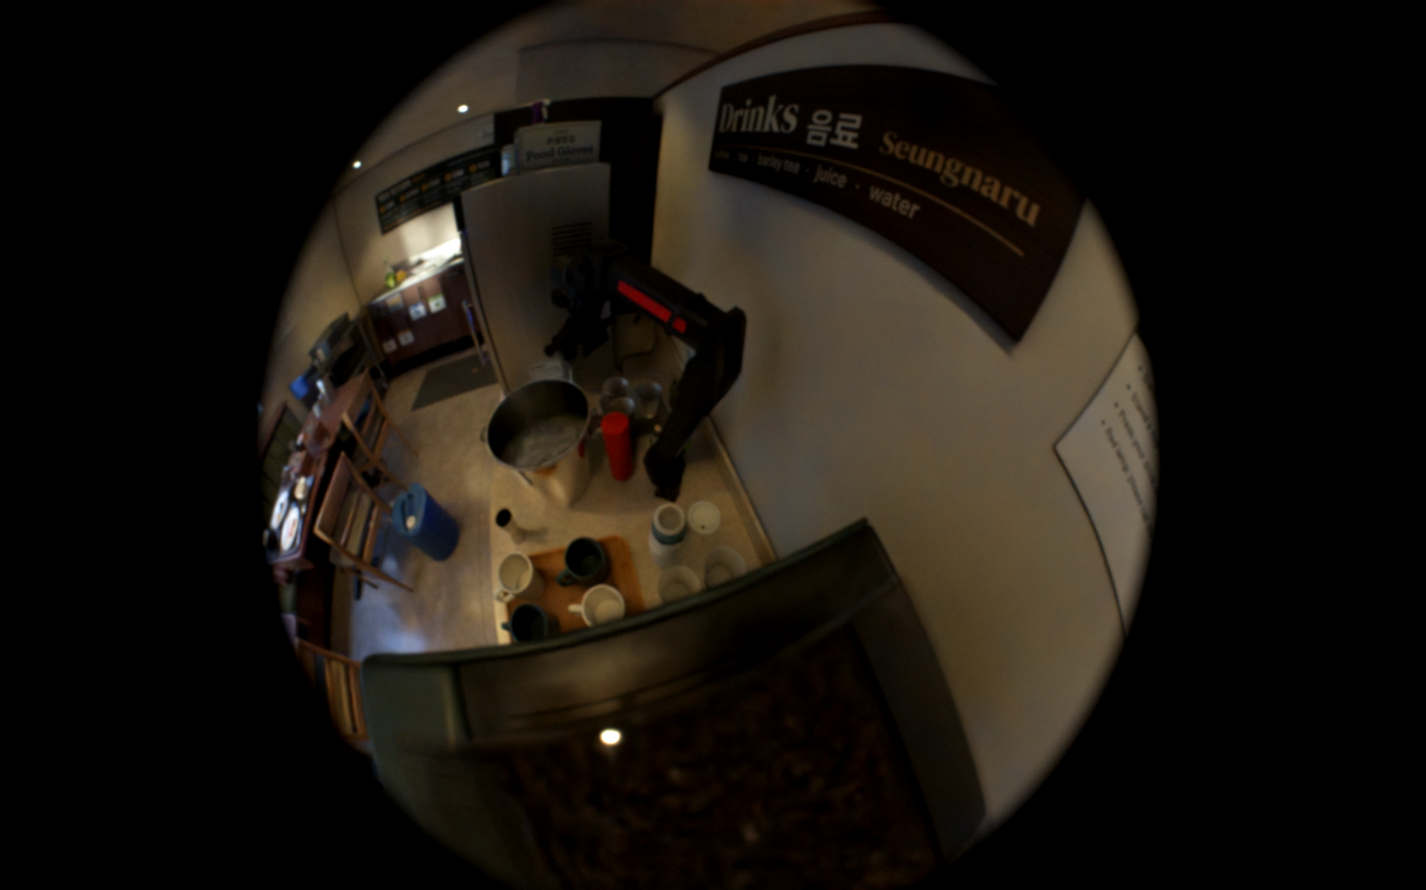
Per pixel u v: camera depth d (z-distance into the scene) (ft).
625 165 2.315
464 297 6.092
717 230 1.738
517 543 1.829
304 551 1.165
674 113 1.771
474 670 0.356
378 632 2.570
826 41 0.395
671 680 0.431
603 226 1.678
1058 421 0.362
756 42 0.633
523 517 1.969
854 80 0.438
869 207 0.699
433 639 3.062
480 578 3.988
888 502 1.003
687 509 2.259
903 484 0.923
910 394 0.830
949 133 0.315
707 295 2.128
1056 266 0.241
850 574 0.605
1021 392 0.460
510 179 1.113
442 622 3.303
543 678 0.392
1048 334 0.341
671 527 1.670
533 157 1.196
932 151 0.399
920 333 0.734
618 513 2.144
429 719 0.251
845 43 0.348
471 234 1.238
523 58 1.175
